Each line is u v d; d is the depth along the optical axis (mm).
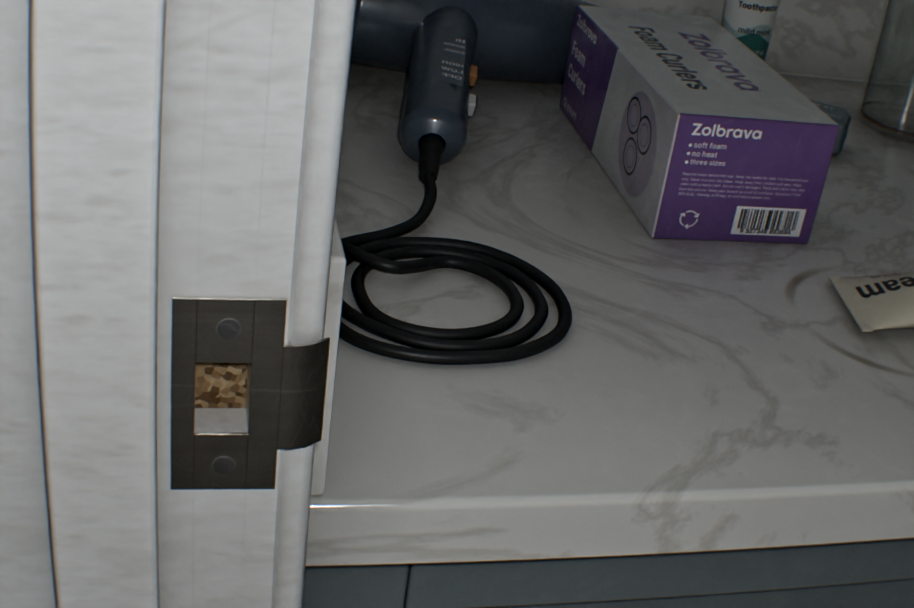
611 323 597
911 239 736
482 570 514
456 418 510
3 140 318
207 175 335
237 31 316
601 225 693
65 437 355
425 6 817
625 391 545
